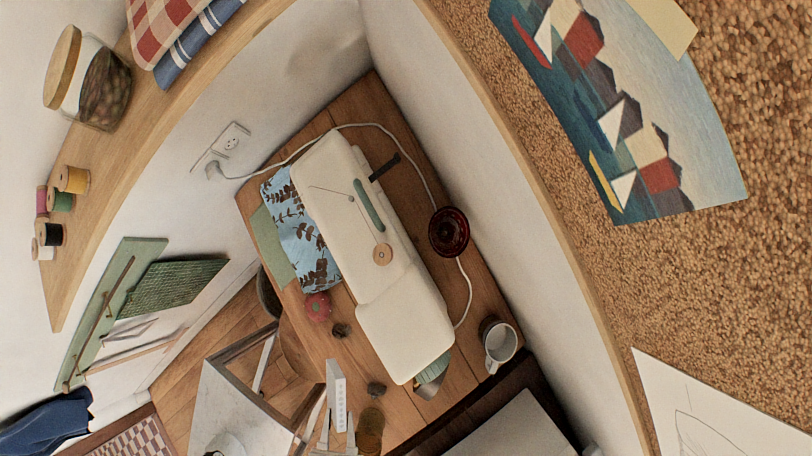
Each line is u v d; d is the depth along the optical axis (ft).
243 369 4.848
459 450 2.269
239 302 4.906
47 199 0.560
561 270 1.066
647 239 0.467
